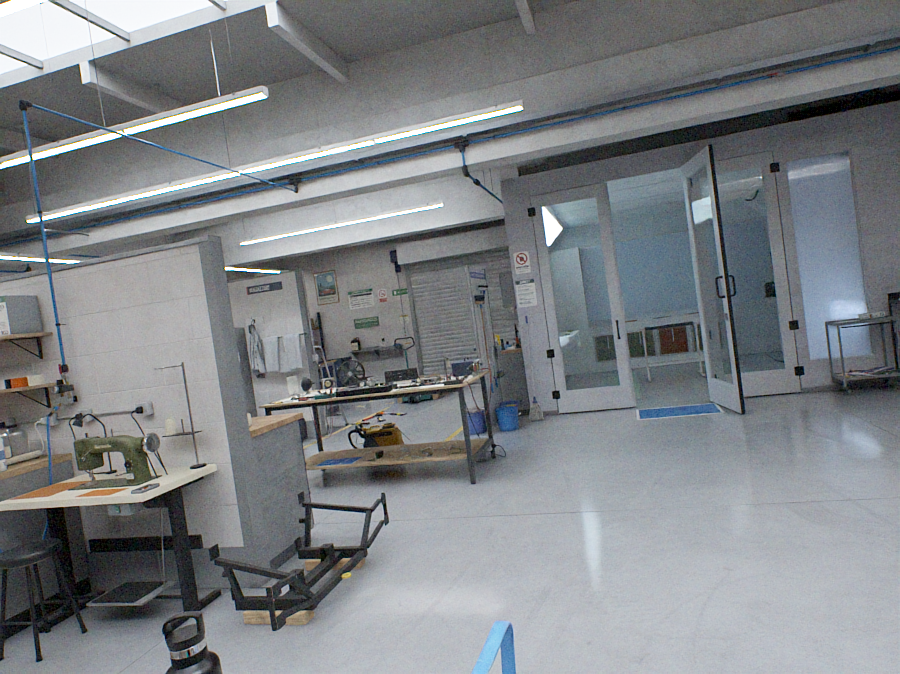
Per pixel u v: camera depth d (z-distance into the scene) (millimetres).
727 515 3571
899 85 8230
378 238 10305
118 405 3638
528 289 7632
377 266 12961
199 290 3432
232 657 2718
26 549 3046
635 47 5774
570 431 6528
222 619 3118
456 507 4437
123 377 3614
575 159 7917
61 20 5257
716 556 3055
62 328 3712
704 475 4381
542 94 5946
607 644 2411
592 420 6961
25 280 3763
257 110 6884
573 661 2328
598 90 5804
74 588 3468
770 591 2643
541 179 7500
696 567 2965
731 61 5483
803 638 2272
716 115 5636
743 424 5761
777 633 2326
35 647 2941
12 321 3546
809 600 2528
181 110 4535
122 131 4690
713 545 3188
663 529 3494
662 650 2320
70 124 7151
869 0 5170
